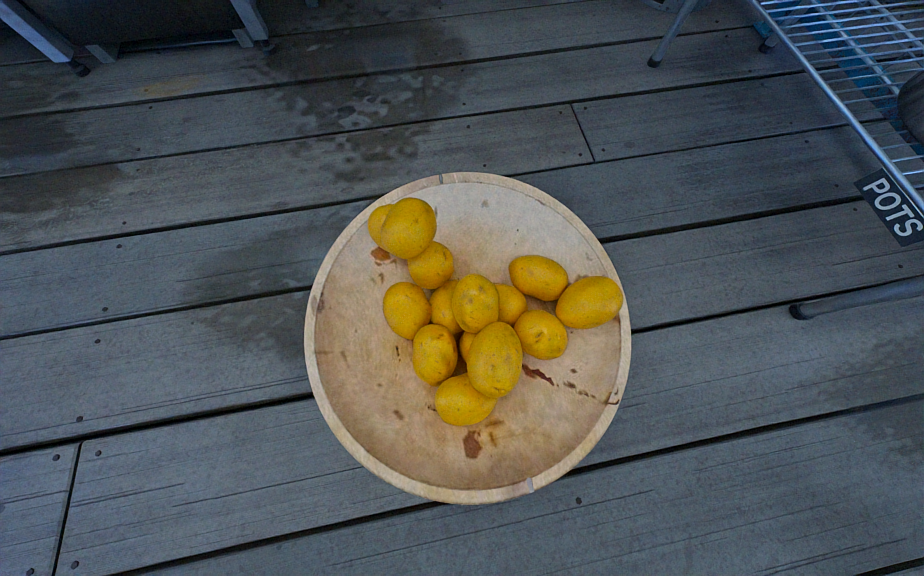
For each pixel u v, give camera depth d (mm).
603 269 442
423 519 424
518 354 343
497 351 334
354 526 421
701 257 566
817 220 595
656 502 433
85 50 741
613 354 406
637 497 435
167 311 529
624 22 794
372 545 413
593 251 450
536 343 377
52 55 660
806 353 507
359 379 412
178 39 758
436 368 390
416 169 628
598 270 446
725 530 423
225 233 574
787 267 561
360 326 447
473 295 360
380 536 417
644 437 462
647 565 409
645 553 413
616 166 635
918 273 558
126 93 693
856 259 567
